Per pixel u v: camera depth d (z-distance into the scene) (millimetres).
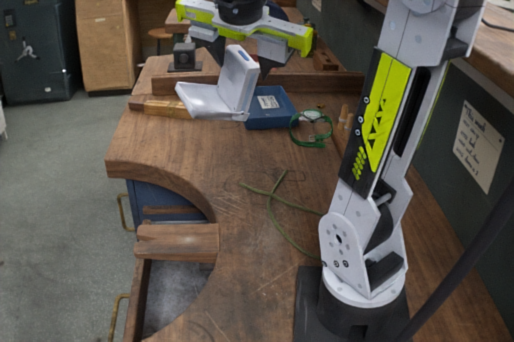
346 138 839
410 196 407
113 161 810
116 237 2006
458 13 264
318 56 1178
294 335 467
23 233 1994
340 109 1002
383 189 427
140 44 3699
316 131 907
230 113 606
